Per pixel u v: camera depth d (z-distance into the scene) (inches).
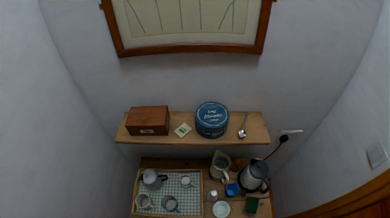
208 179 34.65
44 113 15.61
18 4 7.55
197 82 21.75
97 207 26.19
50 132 16.74
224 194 32.17
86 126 25.41
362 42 12.48
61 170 18.32
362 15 9.61
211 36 16.07
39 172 14.00
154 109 23.09
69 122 20.87
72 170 20.83
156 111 22.81
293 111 25.22
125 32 15.62
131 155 41.02
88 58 18.38
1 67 8.04
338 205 18.27
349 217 40.41
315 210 24.60
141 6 13.37
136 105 25.73
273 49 16.88
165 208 28.37
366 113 14.96
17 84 10.76
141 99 24.62
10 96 9.90
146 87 22.68
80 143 23.53
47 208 13.99
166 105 23.49
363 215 38.01
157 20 14.71
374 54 11.64
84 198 22.77
